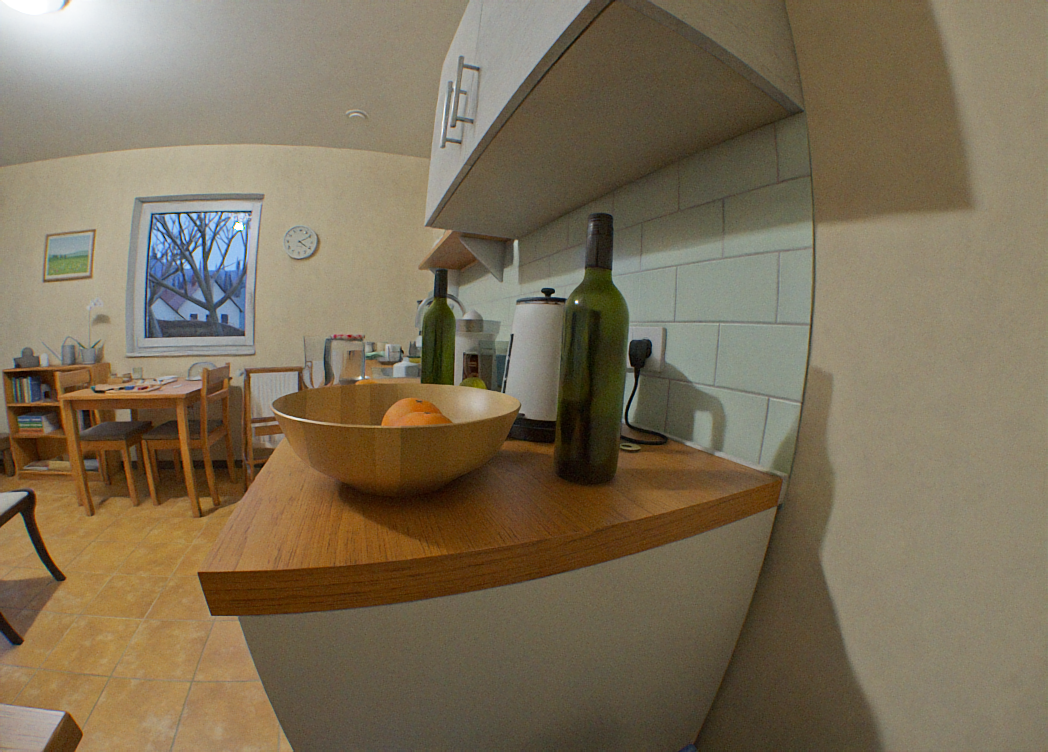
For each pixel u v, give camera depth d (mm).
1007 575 191
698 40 294
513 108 478
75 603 815
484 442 331
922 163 256
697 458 523
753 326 491
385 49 1418
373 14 1159
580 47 335
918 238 280
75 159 1492
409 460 290
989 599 202
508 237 1238
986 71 159
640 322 718
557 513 338
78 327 1783
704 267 566
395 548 258
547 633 311
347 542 257
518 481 412
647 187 672
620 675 369
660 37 302
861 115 304
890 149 285
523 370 588
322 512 298
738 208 494
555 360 576
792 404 440
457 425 294
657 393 681
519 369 593
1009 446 207
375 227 2700
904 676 264
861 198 332
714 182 528
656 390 683
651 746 450
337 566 227
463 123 697
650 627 372
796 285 425
